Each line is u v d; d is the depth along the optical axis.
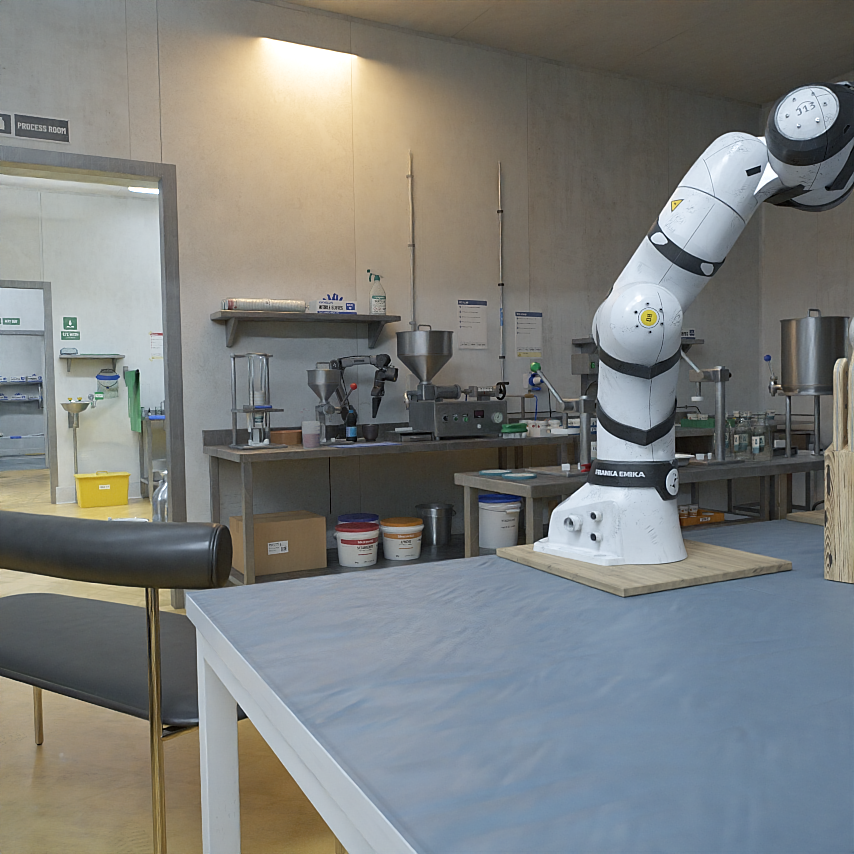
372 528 4.101
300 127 4.514
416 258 4.875
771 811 0.502
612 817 0.498
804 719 0.638
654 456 1.150
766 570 1.120
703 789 0.530
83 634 2.086
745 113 6.151
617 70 5.498
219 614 0.969
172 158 4.196
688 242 1.130
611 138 5.551
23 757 2.550
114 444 8.781
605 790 0.531
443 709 0.670
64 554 1.615
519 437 4.439
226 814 1.059
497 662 0.783
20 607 2.359
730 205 1.124
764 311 6.271
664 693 0.697
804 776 0.546
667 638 0.847
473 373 5.086
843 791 0.525
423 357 4.328
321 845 2.028
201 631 0.993
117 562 1.560
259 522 3.948
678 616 0.927
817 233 5.858
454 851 0.464
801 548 1.294
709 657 0.786
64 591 4.699
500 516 4.473
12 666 1.942
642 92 5.669
